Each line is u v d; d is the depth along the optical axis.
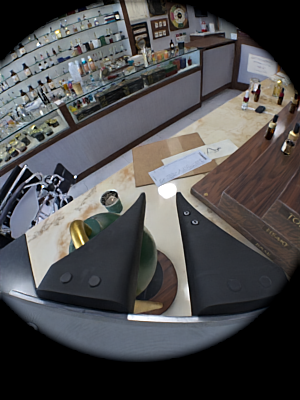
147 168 0.561
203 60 2.033
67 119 1.483
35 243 0.461
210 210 0.417
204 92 2.411
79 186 1.907
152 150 0.619
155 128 2.209
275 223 0.251
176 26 2.852
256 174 0.342
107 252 0.069
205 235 0.074
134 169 0.572
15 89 2.095
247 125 0.608
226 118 0.665
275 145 0.384
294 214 0.208
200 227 0.080
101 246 0.073
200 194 0.421
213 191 0.418
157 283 0.318
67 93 1.757
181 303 0.299
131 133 2.026
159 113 2.106
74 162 1.789
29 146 1.478
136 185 0.521
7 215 0.950
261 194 0.309
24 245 0.463
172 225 0.414
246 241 0.347
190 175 0.502
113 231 0.083
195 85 2.186
